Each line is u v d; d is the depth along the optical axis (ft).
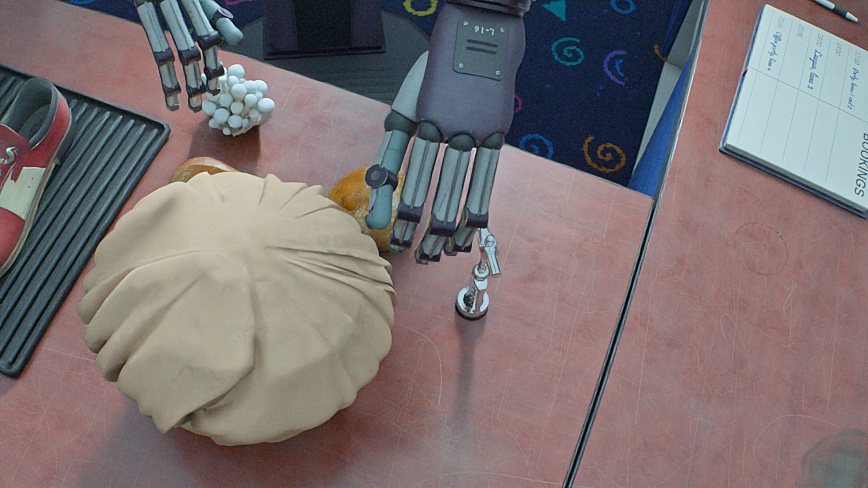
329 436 2.689
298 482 2.606
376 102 3.367
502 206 3.161
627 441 2.737
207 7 2.411
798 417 2.804
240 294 2.204
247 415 2.167
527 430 2.739
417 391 2.785
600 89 7.313
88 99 3.265
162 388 2.113
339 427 2.707
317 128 3.286
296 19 5.873
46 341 2.774
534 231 3.116
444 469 2.659
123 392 2.165
